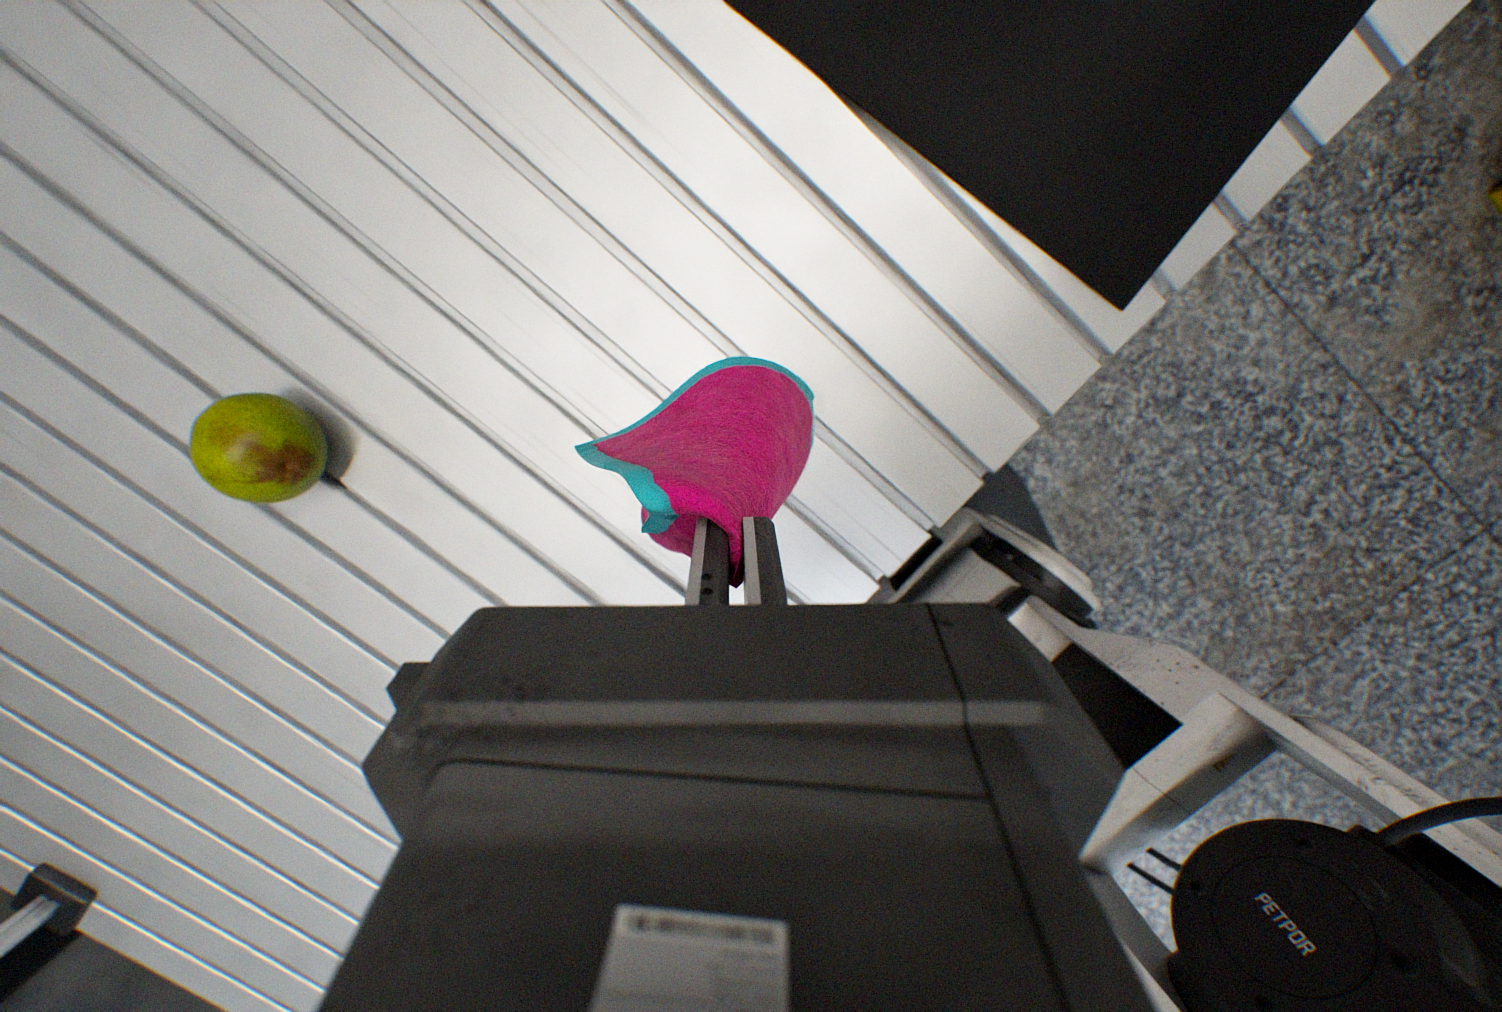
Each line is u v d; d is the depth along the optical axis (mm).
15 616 468
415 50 346
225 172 369
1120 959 52
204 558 447
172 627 465
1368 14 325
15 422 421
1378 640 1229
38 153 369
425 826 65
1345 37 325
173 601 459
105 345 403
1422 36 326
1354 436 1111
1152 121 340
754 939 54
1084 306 373
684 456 182
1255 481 1143
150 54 351
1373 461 1123
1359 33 334
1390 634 1224
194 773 508
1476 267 1022
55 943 1068
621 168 360
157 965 577
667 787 68
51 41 351
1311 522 1162
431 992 51
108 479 431
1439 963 204
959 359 385
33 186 375
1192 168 346
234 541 442
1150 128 341
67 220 380
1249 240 1022
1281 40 327
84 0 345
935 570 640
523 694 79
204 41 349
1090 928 54
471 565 440
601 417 405
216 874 540
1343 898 236
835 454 406
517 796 68
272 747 496
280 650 476
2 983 994
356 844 523
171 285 391
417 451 416
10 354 407
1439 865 241
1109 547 1192
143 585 456
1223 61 330
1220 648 1247
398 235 376
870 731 74
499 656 86
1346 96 336
